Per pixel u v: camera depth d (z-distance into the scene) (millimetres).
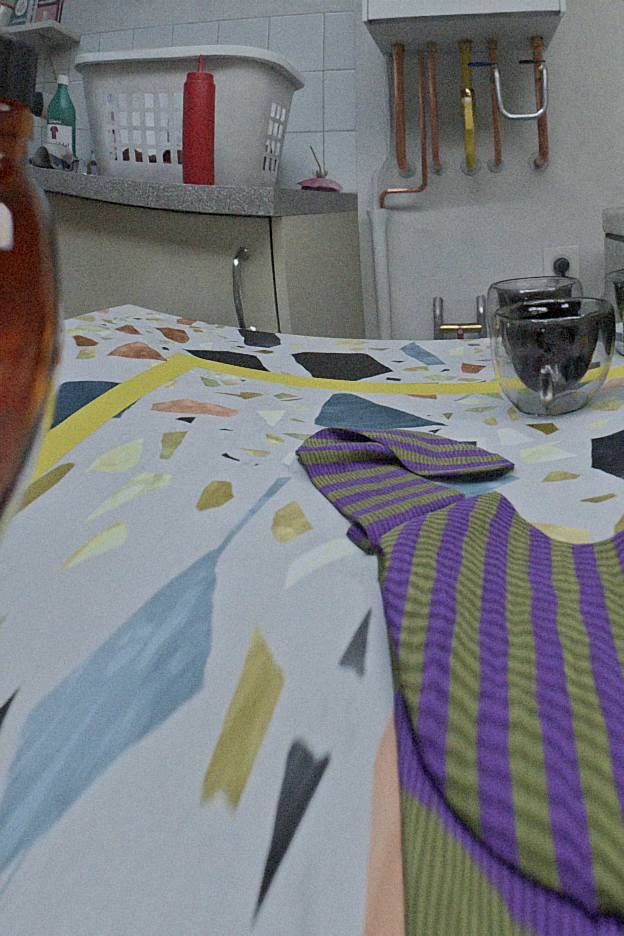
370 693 144
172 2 1495
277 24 1462
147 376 365
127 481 227
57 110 1186
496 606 153
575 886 122
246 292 759
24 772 155
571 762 131
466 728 134
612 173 1353
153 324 564
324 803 134
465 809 128
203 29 1467
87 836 142
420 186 1315
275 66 1023
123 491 221
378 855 128
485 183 1359
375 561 176
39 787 151
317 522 198
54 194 795
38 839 145
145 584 180
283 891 128
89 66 943
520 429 333
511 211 1341
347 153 1380
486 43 1351
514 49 1415
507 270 1308
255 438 287
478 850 125
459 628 147
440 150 1380
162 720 151
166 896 133
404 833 128
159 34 1469
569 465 257
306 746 140
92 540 201
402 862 127
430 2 1150
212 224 784
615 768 131
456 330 1229
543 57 1425
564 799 127
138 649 165
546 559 171
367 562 176
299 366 500
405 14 1146
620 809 128
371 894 126
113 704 157
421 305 1293
